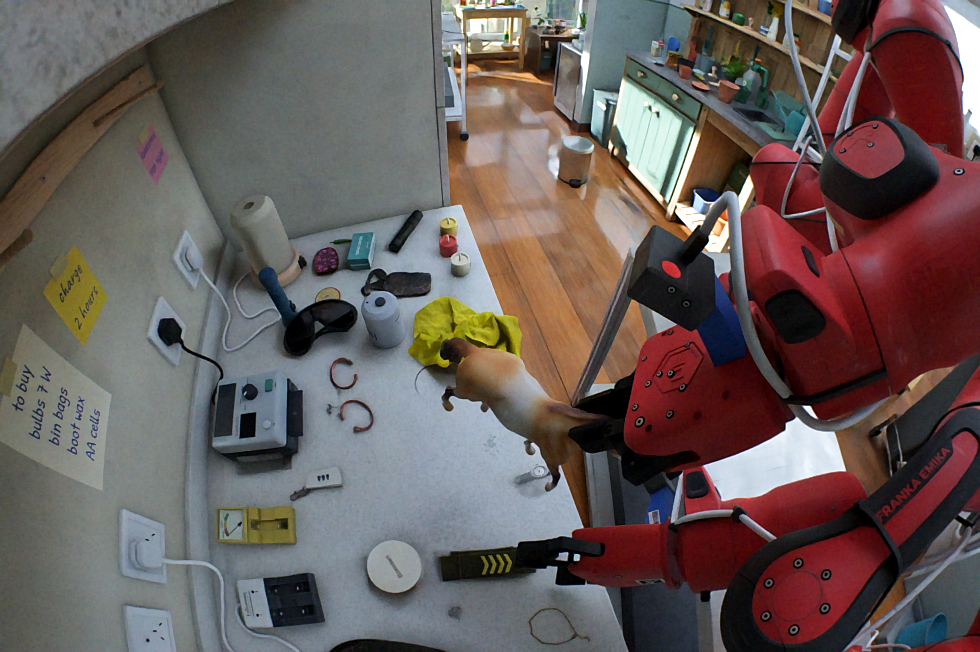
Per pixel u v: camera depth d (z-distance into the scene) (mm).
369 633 389
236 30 462
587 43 2426
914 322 107
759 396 173
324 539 466
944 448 127
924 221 103
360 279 765
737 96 1656
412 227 839
